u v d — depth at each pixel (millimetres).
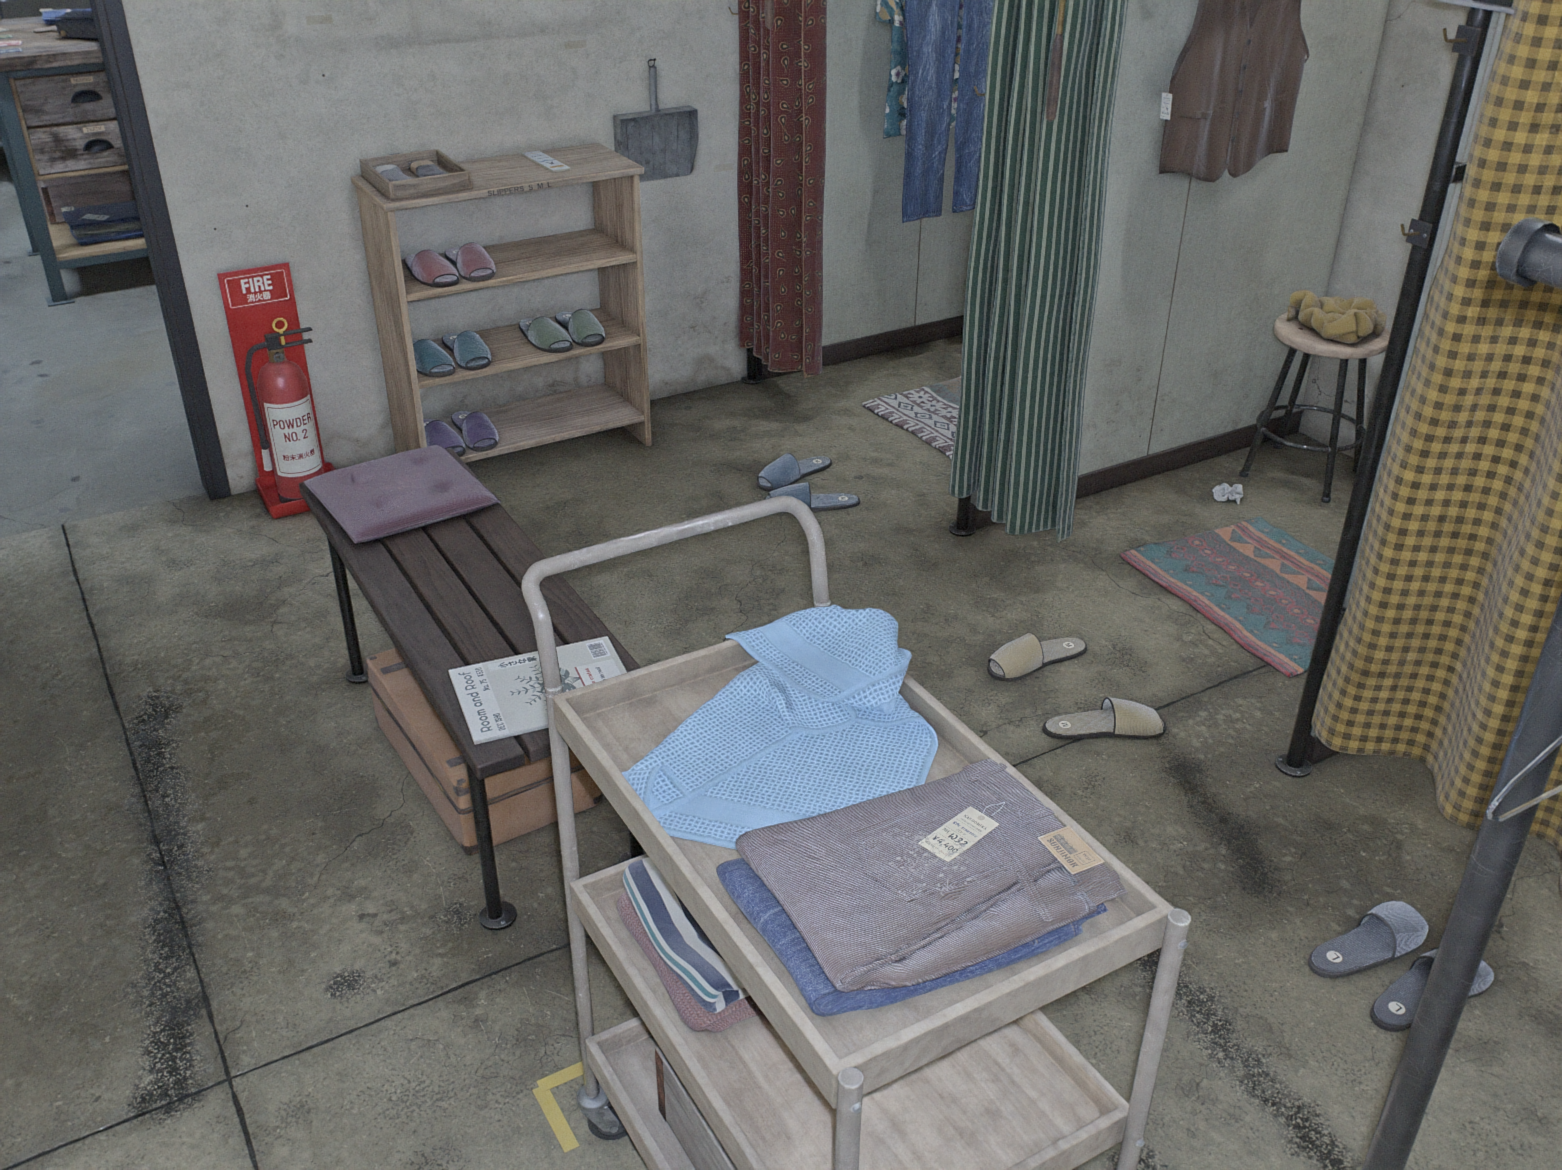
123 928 2495
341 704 3063
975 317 3323
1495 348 2257
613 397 4210
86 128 4934
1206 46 3227
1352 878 2618
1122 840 2704
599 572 3541
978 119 4341
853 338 4690
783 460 3954
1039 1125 1568
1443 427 2336
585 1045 2010
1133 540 3693
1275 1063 2257
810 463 4033
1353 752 2690
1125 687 3132
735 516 1798
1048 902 1371
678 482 3960
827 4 4086
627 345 3966
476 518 2871
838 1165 1260
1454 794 2508
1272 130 3474
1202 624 3352
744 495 3896
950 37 4158
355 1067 2241
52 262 5064
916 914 1346
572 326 3949
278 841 2690
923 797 1493
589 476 3989
